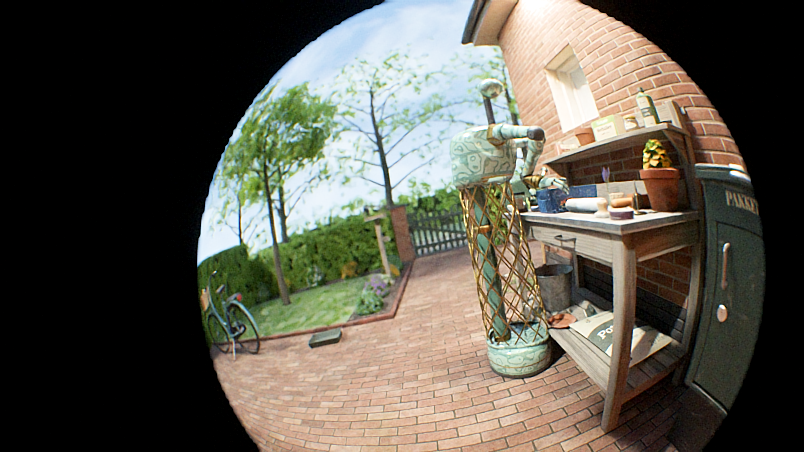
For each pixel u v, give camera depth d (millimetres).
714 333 455
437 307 2754
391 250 5654
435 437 1038
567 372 1353
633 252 659
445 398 1330
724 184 337
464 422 1125
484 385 1398
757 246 238
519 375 1386
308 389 1434
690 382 547
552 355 1489
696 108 478
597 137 1109
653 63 547
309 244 5158
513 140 1192
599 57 902
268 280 5105
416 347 1965
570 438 891
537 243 5176
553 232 1099
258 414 967
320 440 944
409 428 1108
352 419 1165
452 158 1241
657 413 818
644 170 731
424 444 993
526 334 1524
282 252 5024
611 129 984
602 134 1063
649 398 935
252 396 1166
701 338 515
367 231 5459
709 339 477
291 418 1074
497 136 1030
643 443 694
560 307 1632
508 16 1485
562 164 1731
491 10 1355
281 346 2198
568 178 1749
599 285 1743
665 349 950
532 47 1492
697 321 822
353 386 1499
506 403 1218
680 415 589
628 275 672
